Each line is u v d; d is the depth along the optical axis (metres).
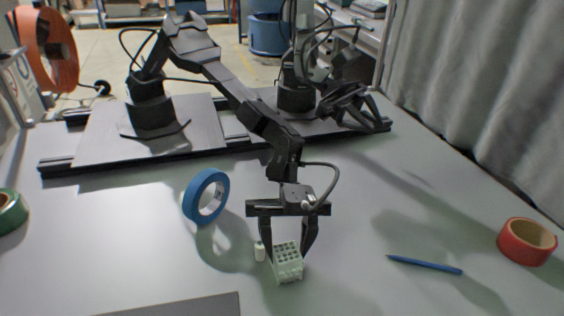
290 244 0.605
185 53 0.646
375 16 1.900
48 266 0.615
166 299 0.565
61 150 0.934
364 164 0.909
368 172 0.879
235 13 5.715
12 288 0.576
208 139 0.911
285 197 0.474
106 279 0.595
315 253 0.653
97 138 0.903
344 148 0.975
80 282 0.589
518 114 0.799
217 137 0.921
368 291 0.586
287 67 0.998
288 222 0.722
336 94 0.702
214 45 0.692
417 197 0.800
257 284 0.593
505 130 0.836
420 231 0.708
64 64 2.804
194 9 5.368
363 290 0.588
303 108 1.029
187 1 5.532
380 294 0.582
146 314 0.539
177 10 5.309
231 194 0.794
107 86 3.075
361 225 0.719
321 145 0.986
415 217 0.743
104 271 0.609
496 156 0.875
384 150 0.970
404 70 1.161
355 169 0.889
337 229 0.708
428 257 0.651
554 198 0.738
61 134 1.005
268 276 0.608
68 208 0.743
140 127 0.927
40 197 0.771
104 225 0.703
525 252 0.623
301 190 0.493
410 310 0.559
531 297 0.584
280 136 0.553
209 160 0.909
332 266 0.629
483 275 0.619
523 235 0.690
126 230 0.692
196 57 0.634
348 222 0.725
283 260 0.571
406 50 1.135
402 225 0.721
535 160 0.787
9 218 0.668
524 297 0.583
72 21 5.265
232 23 5.636
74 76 2.795
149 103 0.902
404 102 1.205
